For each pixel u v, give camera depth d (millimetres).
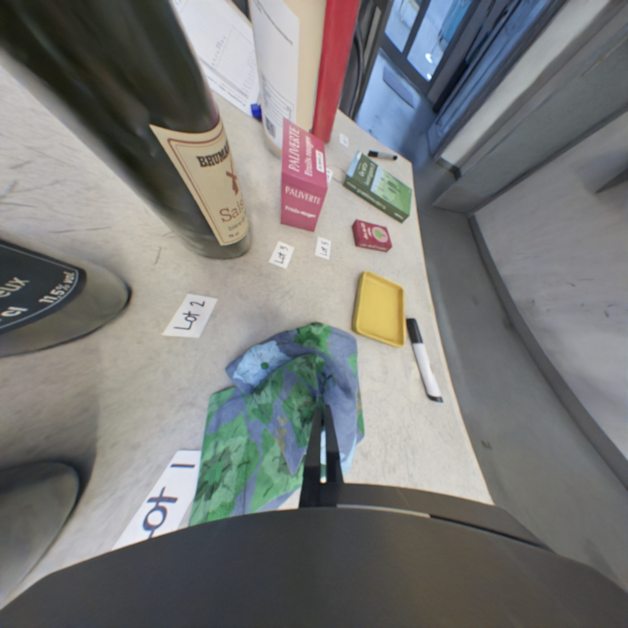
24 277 106
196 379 150
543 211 1946
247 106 332
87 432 127
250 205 249
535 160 2085
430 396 229
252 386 156
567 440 1371
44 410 126
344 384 144
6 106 190
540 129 1796
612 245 1575
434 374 256
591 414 1449
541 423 1356
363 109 2626
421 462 198
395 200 386
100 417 130
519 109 2611
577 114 1789
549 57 2351
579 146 1957
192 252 191
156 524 123
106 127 93
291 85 245
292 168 195
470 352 1419
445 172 3063
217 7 392
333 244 287
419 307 308
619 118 1851
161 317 158
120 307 147
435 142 3068
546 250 1817
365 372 213
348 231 317
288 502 145
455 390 1194
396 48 3802
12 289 104
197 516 122
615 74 1630
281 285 217
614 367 1423
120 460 126
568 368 1540
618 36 1457
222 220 149
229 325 175
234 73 348
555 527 1066
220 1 403
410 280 331
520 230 2032
